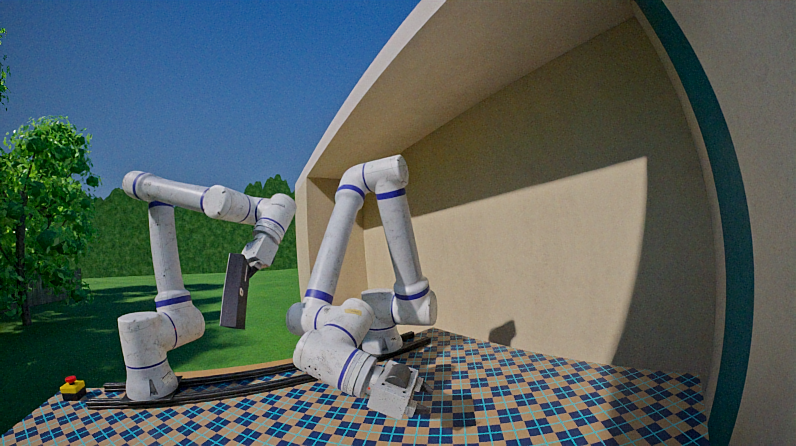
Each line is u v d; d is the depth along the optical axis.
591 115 1.106
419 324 0.983
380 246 3.304
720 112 0.318
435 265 2.340
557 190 1.332
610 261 1.047
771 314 0.164
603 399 0.453
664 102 0.750
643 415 0.331
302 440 0.473
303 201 3.569
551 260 1.364
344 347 0.467
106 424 0.298
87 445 0.202
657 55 0.723
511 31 1.063
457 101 1.818
